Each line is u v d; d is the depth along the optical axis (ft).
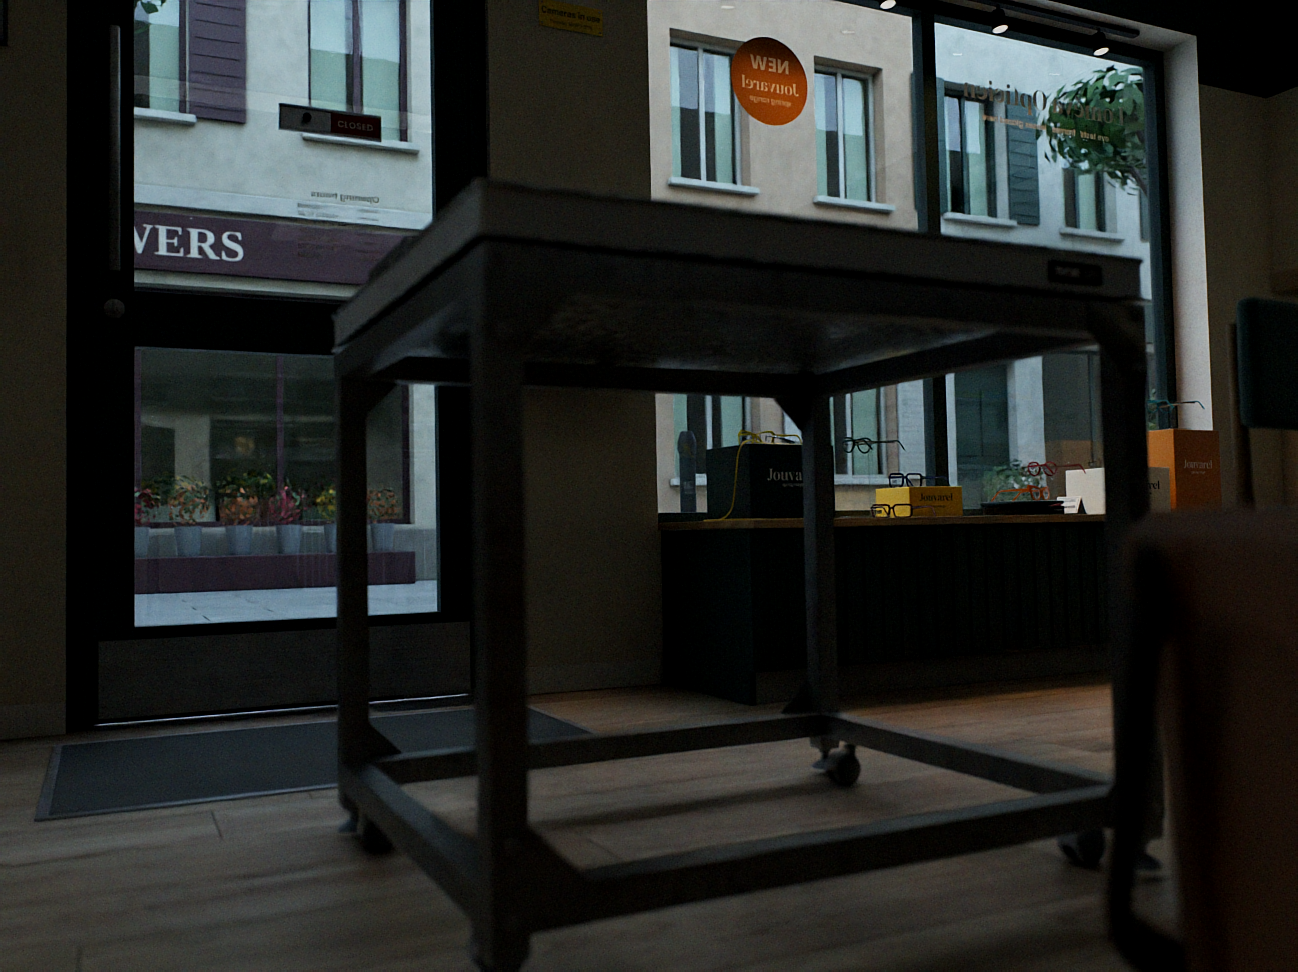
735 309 4.064
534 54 10.741
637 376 6.337
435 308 4.044
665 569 10.932
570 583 10.645
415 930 4.280
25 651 8.705
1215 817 1.966
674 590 10.759
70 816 6.123
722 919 4.330
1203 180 14.649
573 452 10.721
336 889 4.794
